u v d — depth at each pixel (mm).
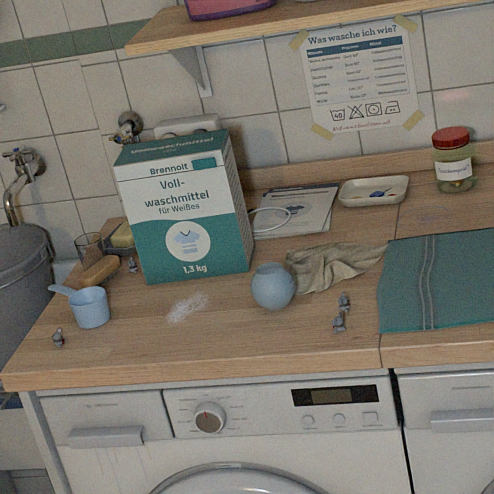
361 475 1658
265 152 2089
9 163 2221
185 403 1651
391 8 1648
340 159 2046
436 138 1873
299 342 1546
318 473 1674
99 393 1684
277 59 1990
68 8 2025
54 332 1740
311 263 1760
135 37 1807
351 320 1571
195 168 1702
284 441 1656
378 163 2033
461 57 1918
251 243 1843
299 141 2063
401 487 1654
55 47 2070
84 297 1761
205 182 1719
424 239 1748
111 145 2151
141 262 1804
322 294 1663
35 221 2280
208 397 1636
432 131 1999
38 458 2154
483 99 1948
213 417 1625
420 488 1647
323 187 2031
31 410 1715
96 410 1695
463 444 1589
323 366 1520
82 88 2102
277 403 1615
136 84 2074
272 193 2058
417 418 1576
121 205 2216
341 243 1803
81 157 2179
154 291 1799
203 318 1675
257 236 1900
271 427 1640
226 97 2049
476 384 1525
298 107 2029
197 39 1737
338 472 1665
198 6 1793
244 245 1776
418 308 1552
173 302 1747
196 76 1991
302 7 1745
